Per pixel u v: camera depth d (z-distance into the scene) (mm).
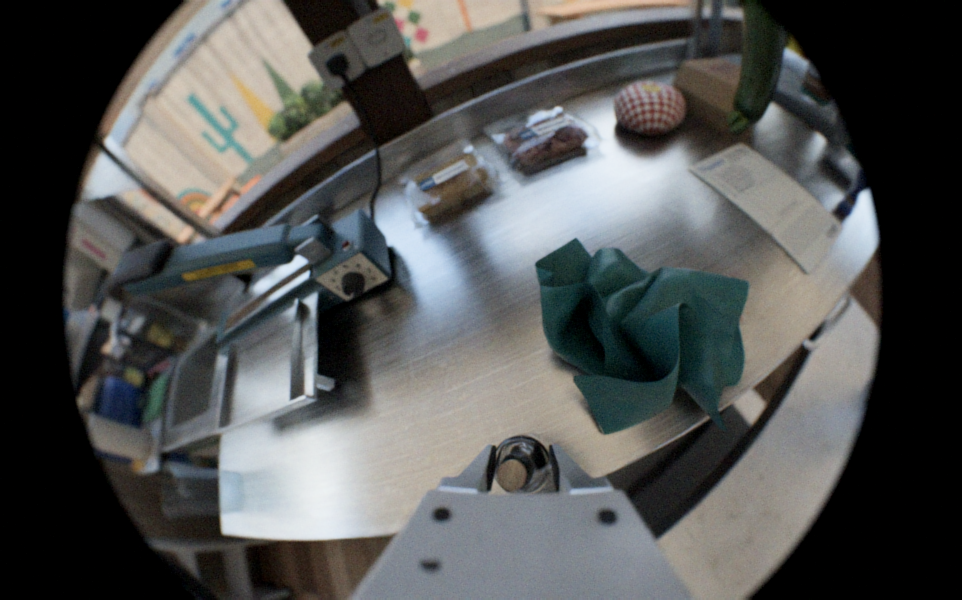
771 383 688
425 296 321
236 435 313
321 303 340
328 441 263
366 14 282
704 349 141
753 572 145
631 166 320
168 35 140
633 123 334
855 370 188
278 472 260
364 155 459
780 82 292
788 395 245
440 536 59
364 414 267
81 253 231
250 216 489
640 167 314
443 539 58
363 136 457
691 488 508
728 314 169
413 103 443
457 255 338
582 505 69
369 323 330
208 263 241
